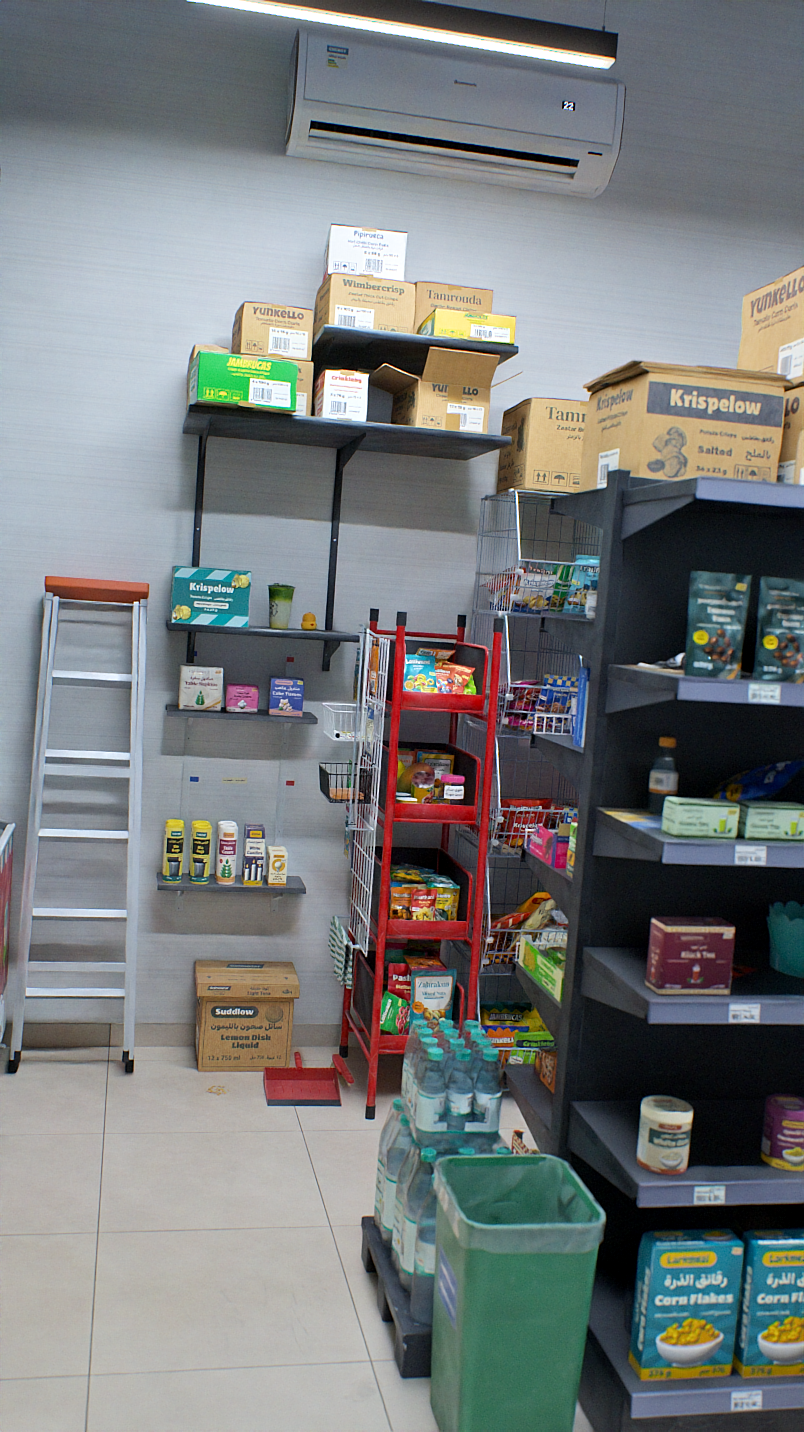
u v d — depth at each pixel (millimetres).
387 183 4435
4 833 4148
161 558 4420
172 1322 2884
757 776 2595
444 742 4688
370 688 3959
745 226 4704
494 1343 2397
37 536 4333
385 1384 2713
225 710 4405
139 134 4260
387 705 4632
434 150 4287
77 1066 4354
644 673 2541
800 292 2914
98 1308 2919
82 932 4504
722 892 2853
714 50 4611
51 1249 3159
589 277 4610
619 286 4635
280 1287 3062
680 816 2448
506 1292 2386
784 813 2491
